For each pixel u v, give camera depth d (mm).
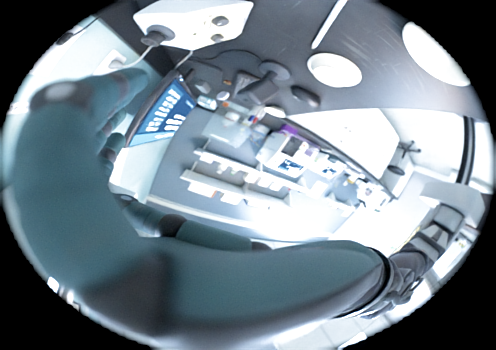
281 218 2062
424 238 94
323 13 56
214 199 1741
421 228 220
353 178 1765
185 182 1598
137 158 799
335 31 90
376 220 1912
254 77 397
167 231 60
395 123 1138
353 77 183
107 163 56
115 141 64
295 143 1249
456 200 109
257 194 1719
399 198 1697
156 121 421
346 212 2381
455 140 403
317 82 292
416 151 1186
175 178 1559
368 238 1829
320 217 2249
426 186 310
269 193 1847
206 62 379
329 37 113
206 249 51
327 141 1006
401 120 997
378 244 1570
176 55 347
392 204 1778
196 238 58
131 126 313
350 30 72
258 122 1403
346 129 1034
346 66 164
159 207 1653
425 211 1093
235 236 66
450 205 132
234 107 1093
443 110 78
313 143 1167
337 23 68
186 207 1717
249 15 106
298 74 293
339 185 2053
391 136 1177
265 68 301
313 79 286
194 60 373
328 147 1066
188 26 94
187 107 630
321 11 53
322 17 67
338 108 381
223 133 1480
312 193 1988
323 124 978
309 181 1899
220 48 262
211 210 1794
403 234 1261
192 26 97
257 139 1567
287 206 1709
